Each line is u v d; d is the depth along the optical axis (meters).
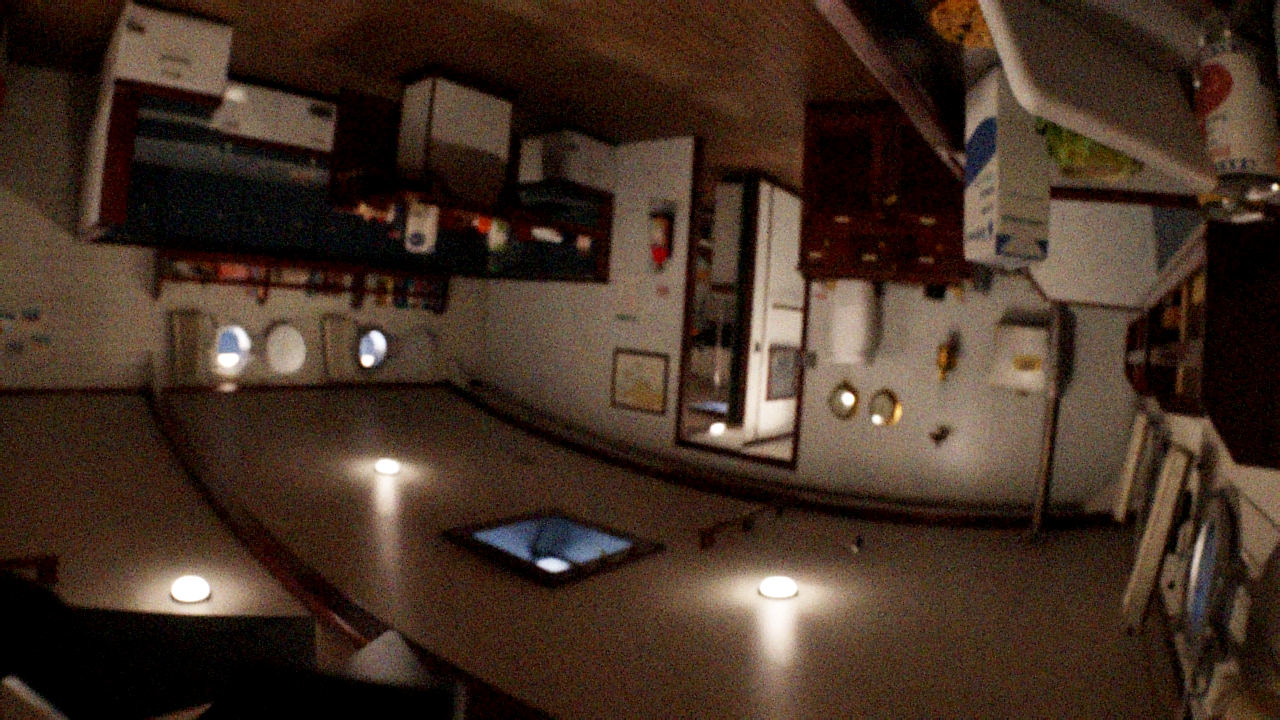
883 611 2.086
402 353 5.303
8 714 0.958
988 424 3.428
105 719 0.056
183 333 3.827
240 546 2.307
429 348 5.447
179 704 0.071
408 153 3.605
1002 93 0.575
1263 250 0.621
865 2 0.457
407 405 5.003
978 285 3.201
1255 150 0.364
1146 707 1.107
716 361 7.993
